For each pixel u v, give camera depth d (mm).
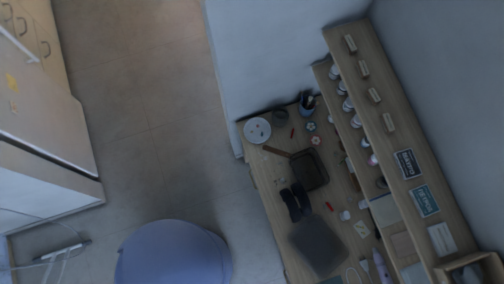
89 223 2453
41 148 1820
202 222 2451
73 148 2217
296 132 1816
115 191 2508
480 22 801
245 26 1104
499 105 823
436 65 995
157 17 2859
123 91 2699
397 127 1165
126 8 2881
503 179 884
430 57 1009
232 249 2405
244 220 2453
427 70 1041
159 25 2840
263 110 1845
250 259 2388
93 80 2723
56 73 2436
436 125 1083
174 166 2551
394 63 1201
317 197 1732
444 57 953
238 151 2422
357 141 1413
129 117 2646
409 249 1302
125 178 2531
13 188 1706
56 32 2693
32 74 1988
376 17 1218
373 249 1619
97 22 2850
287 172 1764
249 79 1456
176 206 2479
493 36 779
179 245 1433
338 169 1766
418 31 1024
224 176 2531
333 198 1731
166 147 2587
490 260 998
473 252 1062
